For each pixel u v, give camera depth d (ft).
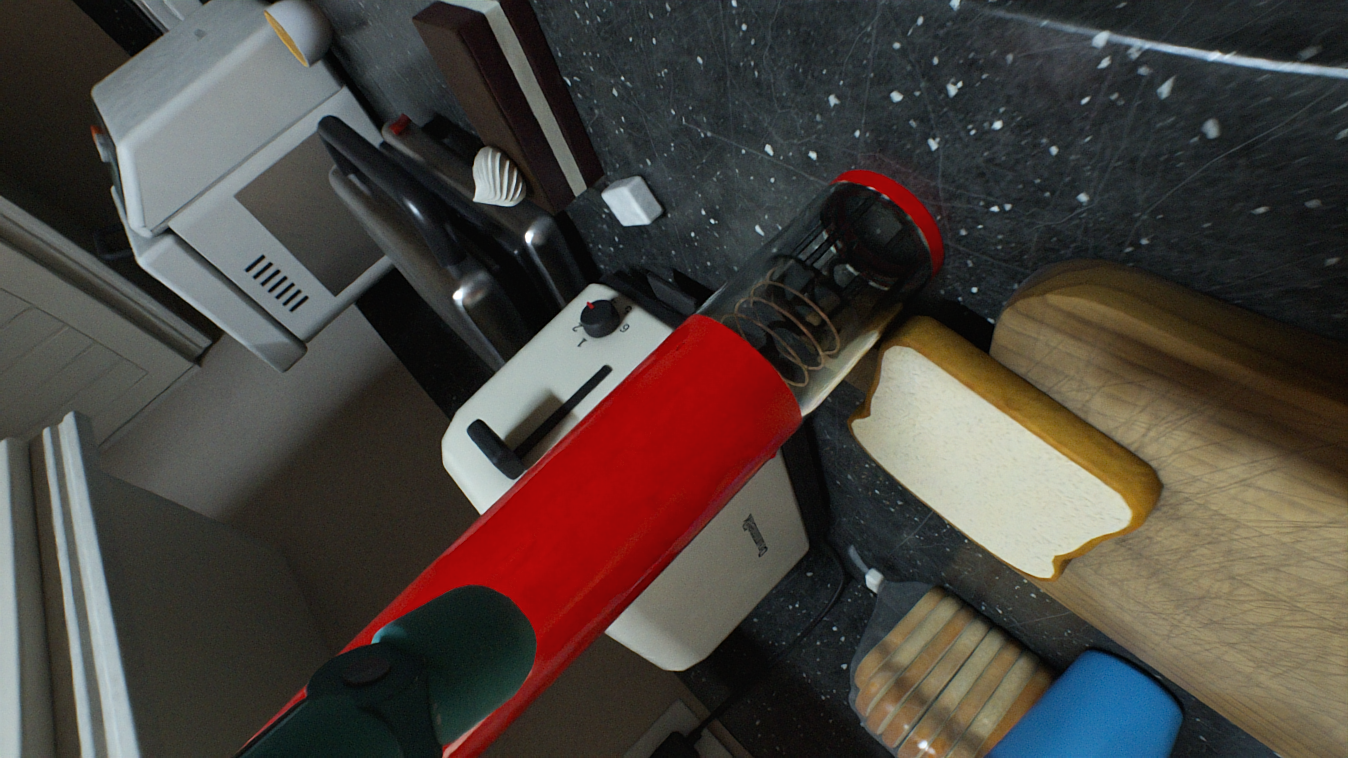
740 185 0.900
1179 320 0.459
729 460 0.584
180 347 3.744
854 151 0.672
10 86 3.433
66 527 1.677
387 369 3.337
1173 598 0.688
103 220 4.013
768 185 0.847
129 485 2.217
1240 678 0.701
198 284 2.352
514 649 0.331
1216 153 0.396
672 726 2.030
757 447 0.599
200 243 2.283
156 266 2.216
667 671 2.159
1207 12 0.376
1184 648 0.745
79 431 1.920
